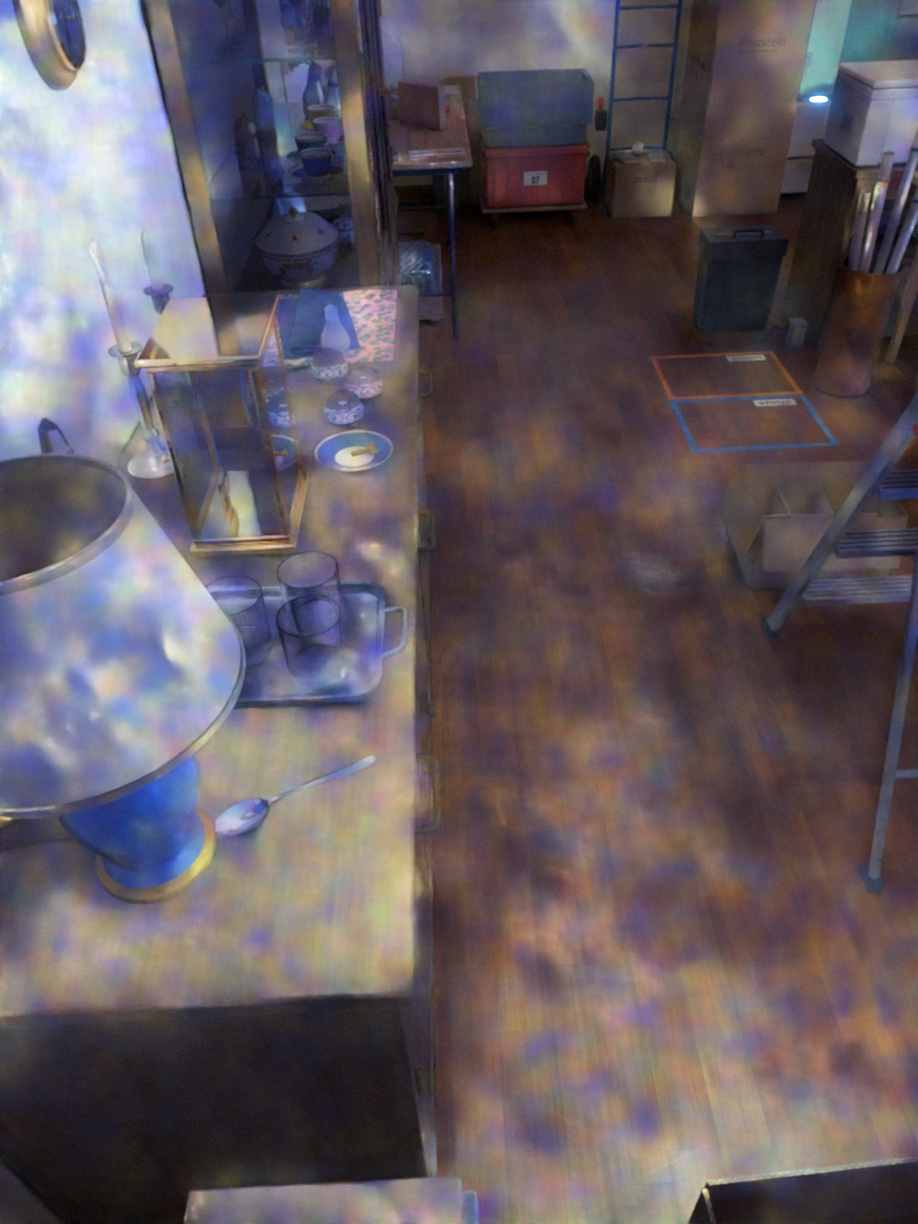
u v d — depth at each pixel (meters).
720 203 5.168
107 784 0.658
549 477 3.109
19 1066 0.892
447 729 2.231
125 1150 1.048
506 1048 1.632
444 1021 1.674
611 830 1.986
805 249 3.848
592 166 5.374
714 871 1.899
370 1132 1.038
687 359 3.784
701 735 2.189
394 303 2.009
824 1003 1.676
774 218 5.152
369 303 2.014
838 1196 0.965
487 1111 1.552
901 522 2.439
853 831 1.963
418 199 5.660
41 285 1.286
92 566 0.611
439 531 2.883
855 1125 1.516
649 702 2.279
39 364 1.268
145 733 0.663
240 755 1.009
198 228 2.054
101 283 1.300
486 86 4.672
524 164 4.934
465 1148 1.509
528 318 4.170
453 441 3.321
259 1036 0.867
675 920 1.815
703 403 3.483
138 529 0.653
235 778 0.984
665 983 1.716
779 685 2.309
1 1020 0.796
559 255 4.801
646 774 2.103
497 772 2.122
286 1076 0.929
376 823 0.932
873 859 1.825
